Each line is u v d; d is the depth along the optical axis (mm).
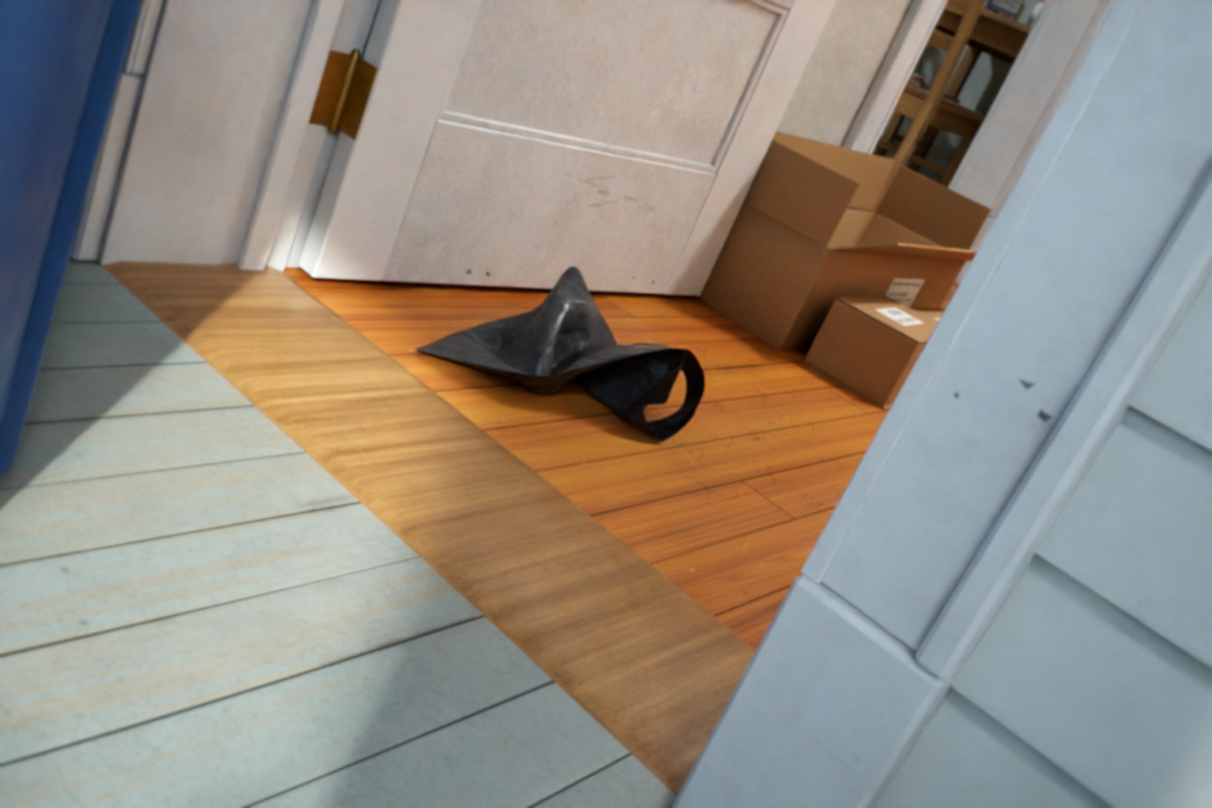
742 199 2028
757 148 1975
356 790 726
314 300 1392
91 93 726
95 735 685
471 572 987
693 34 1716
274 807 689
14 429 816
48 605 766
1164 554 635
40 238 713
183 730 715
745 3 1762
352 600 898
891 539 707
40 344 794
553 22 1507
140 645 767
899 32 2394
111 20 709
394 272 1529
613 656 957
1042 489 639
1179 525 631
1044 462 638
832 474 1565
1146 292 601
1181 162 597
